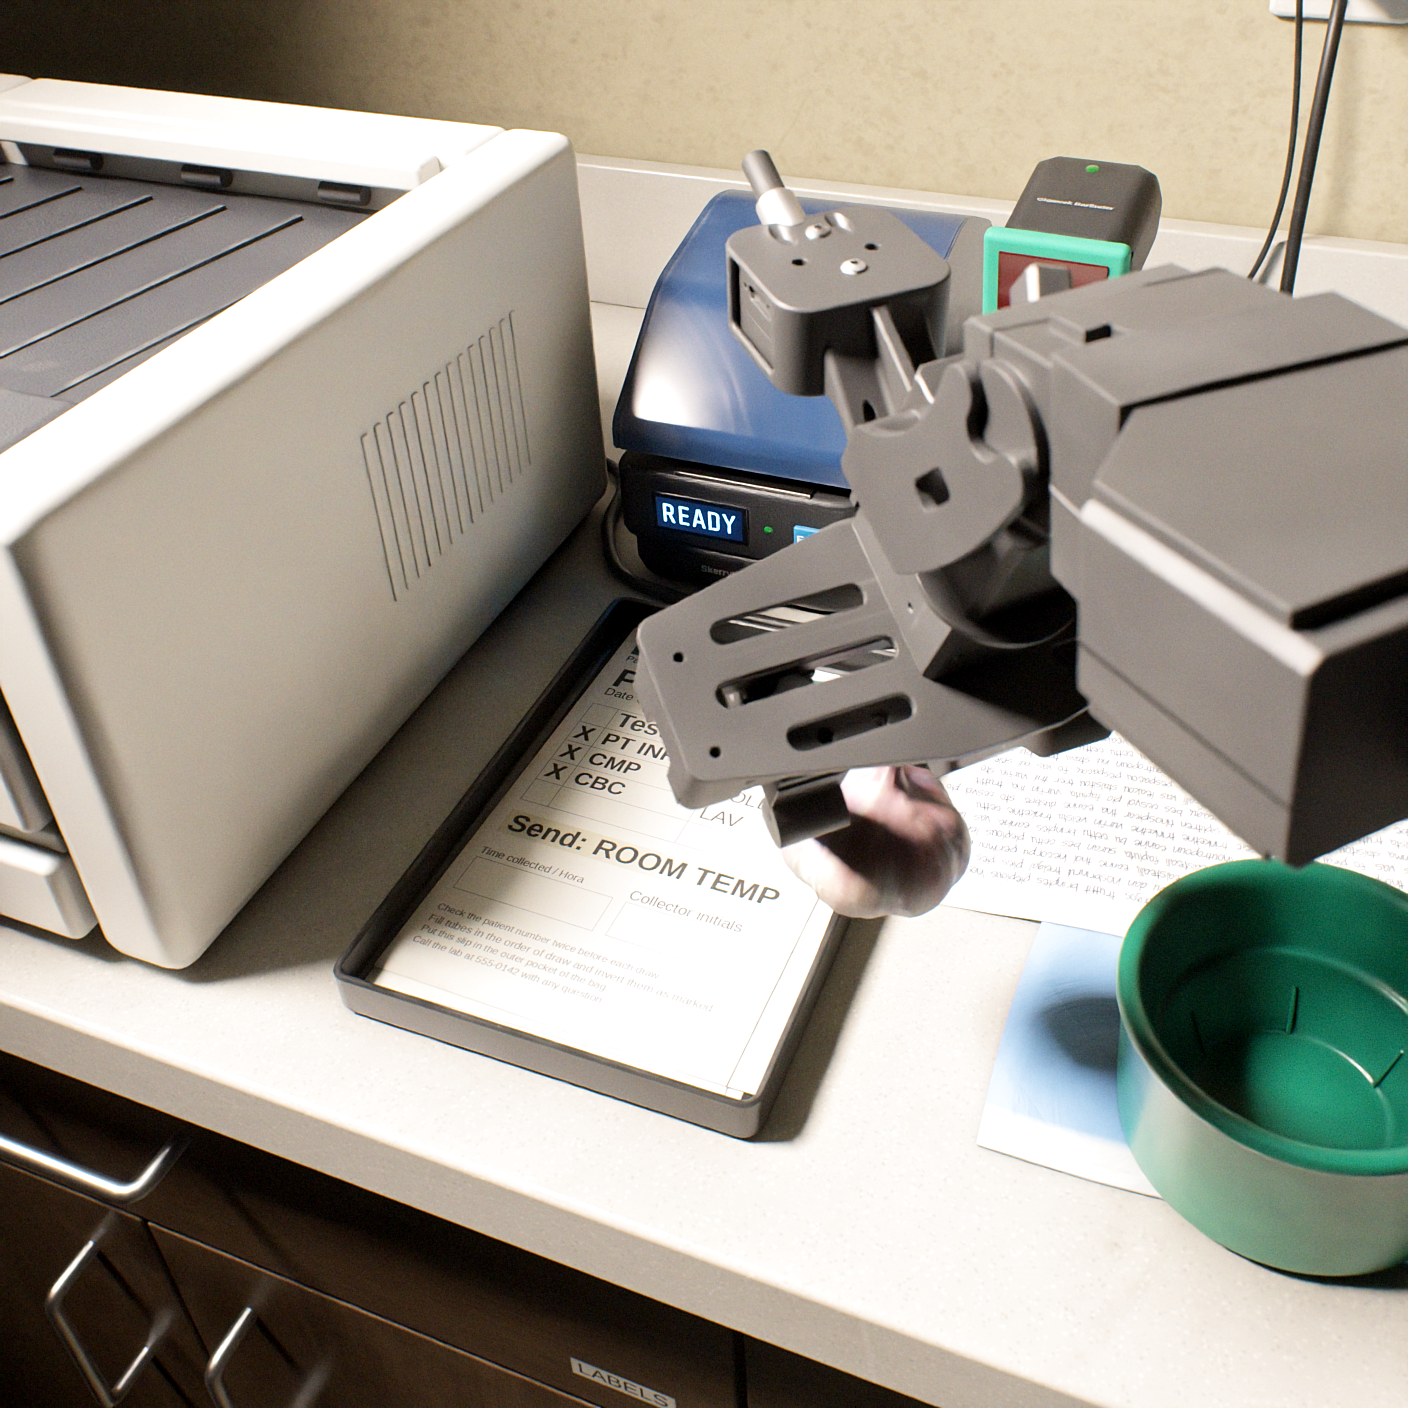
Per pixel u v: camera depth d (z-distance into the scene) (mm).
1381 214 812
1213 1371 415
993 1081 492
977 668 350
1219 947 492
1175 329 236
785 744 334
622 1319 545
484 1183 474
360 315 554
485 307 638
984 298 683
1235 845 576
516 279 658
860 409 351
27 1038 546
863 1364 447
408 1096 496
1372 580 172
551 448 721
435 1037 512
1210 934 489
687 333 699
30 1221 729
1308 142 699
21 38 1104
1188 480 197
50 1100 634
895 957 539
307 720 571
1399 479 191
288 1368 707
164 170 737
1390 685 173
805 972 528
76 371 532
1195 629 184
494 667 686
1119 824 587
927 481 289
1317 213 824
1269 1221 421
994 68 847
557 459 730
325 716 582
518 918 552
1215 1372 414
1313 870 482
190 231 673
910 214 734
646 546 730
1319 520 185
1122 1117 470
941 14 841
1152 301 250
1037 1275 439
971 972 532
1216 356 225
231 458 500
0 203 710
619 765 620
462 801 585
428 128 698
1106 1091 487
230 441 498
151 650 481
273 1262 641
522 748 626
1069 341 247
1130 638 198
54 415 475
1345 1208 409
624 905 556
